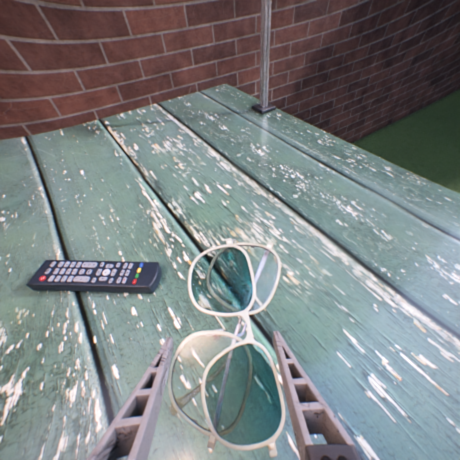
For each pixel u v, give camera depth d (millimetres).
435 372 342
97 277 431
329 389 330
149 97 1090
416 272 440
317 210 553
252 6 1125
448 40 2130
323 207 558
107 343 381
